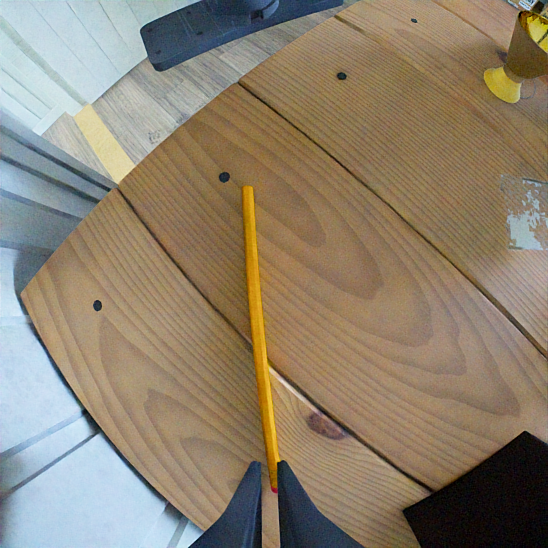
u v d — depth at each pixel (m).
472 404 0.123
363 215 0.160
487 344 0.135
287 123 0.179
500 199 0.164
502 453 0.108
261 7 0.191
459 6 0.233
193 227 0.157
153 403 0.124
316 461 0.116
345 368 0.133
